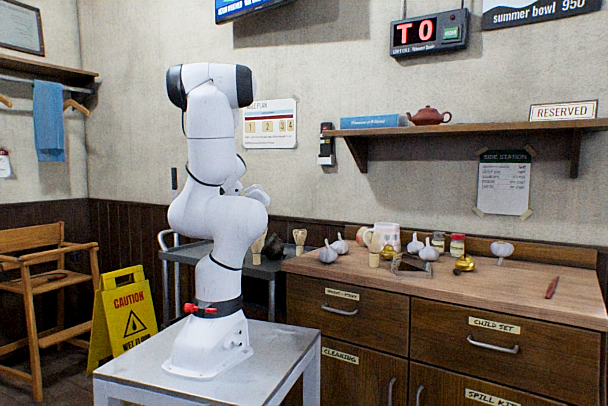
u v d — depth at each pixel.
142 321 2.215
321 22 1.651
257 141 1.873
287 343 1.063
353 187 1.638
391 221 1.565
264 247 1.529
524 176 1.310
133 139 2.359
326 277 1.199
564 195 1.262
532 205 1.310
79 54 2.557
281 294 1.883
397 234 1.411
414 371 1.083
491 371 0.980
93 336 2.164
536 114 1.185
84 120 2.604
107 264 2.608
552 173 1.274
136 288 2.221
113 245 2.555
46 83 2.186
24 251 2.364
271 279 1.329
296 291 1.266
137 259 2.438
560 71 1.240
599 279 1.235
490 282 1.086
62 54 2.474
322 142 1.663
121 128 2.409
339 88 1.634
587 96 1.211
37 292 2.036
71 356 2.445
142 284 2.254
